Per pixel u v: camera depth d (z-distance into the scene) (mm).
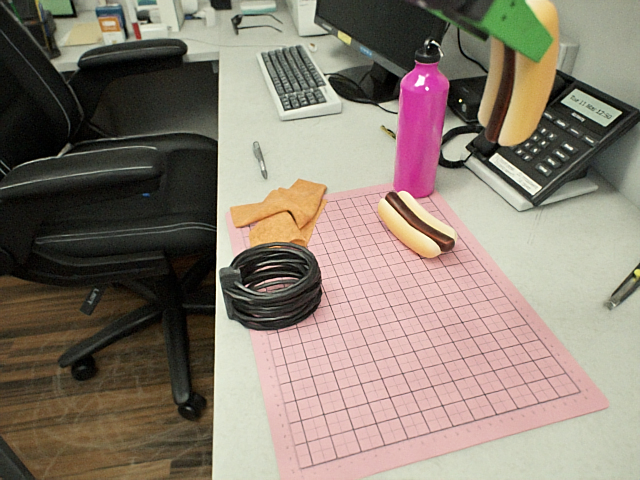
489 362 595
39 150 1199
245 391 578
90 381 1464
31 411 1396
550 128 842
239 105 1166
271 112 1133
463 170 924
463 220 810
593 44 883
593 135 788
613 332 628
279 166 954
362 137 1031
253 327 635
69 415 1382
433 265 726
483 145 897
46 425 1361
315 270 629
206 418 1361
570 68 944
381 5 1067
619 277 701
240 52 1434
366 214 825
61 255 1044
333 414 549
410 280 704
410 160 809
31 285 1780
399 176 842
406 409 551
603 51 861
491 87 477
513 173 844
